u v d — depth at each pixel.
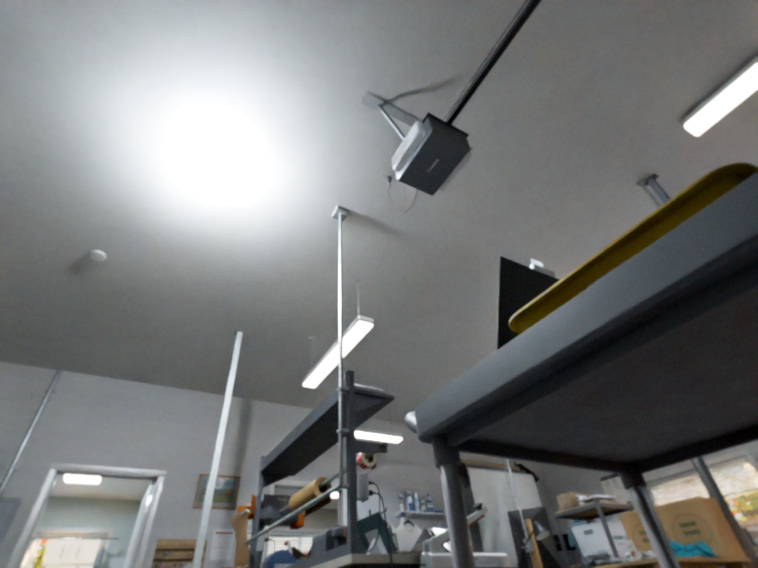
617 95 2.493
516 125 2.604
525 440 0.638
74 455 4.215
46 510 6.087
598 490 6.361
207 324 4.077
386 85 2.362
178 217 3.016
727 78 2.456
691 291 0.354
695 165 2.930
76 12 2.011
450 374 5.232
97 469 4.228
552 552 5.113
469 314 4.210
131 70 2.225
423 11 2.087
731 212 0.328
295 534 7.503
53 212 2.919
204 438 4.899
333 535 2.089
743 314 0.388
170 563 4.079
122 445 4.462
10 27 2.046
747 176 0.392
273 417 5.460
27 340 4.105
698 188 0.400
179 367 4.694
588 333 0.409
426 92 2.407
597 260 0.474
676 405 0.558
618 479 6.150
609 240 3.476
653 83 2.450
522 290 0.767
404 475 5.914
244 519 3.066
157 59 2.190
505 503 6.072
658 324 0.378
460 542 0.515
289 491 6.842
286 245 3.299
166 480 4.472
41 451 4.109
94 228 3.052
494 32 2.182
